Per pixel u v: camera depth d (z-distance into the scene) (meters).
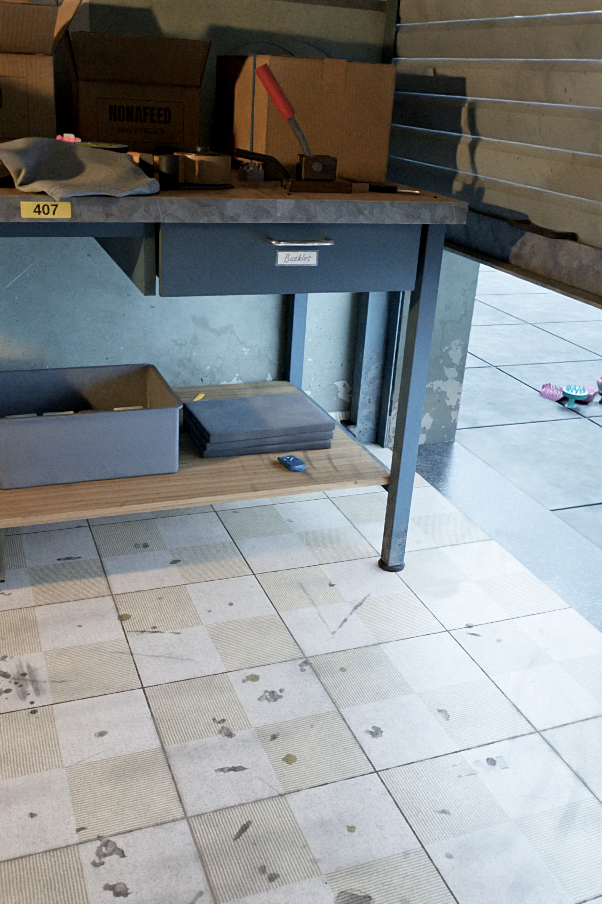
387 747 1.400
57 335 2.151
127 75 1.718
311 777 1.329
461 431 2.727
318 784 1.316
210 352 2.317
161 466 1.776
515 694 1.545
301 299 2.298
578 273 1.555
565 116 1.553
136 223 1.422
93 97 1.721
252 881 1.148
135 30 1.941
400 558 1.912
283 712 1.463
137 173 1.399
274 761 1.355
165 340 2.258
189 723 1.423
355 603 1.785
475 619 1.758
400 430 1.793
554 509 2.258
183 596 1.768
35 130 1.541
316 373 2.460
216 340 2.310
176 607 1.730
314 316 2.387
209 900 1.117
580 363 3.521
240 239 1.473
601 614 1.804
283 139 1.680
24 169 1.323
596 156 1.505
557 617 1.783
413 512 2.185
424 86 1.999
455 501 2.259
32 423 1.641
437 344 2.487
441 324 2.465
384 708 1.488
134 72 1.717
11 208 1.308
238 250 1.480
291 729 1.425
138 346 2.238
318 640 1.658
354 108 1.707
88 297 2.141
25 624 1.644
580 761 1.397
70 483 1.723
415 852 1.209
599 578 1.940
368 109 1.718
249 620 1.705
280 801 1.280
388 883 1.158
